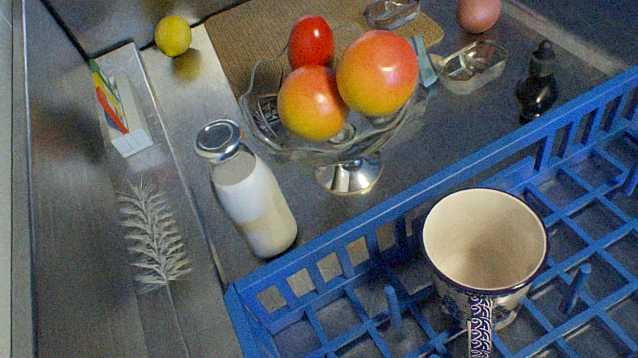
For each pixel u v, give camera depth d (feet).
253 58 2.432
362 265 1.481
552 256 1.442
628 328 1.271
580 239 1.419
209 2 2.757
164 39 2.487
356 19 2.456
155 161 1.987
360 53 1.306
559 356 1.264
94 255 1.414
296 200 1.796
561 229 1.492
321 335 1.389
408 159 1.805
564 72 1.919
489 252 1.383
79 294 1.203
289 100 1.461
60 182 1.443
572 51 1.973
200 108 2.284
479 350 1.068
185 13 2.737
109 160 2.055
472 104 1.916
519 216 1.172
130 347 1.335
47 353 0.950
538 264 1.046
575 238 1.463
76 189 1.540
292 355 1.421
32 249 1.103
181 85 2.440
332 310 1.484
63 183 1.461
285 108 1.478
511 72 1.984
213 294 1.519
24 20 1.927
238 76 2.360
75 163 1.652
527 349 1.244
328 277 1.560
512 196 1.167
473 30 2.109
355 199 1.739
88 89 2.360
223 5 2.806
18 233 1.142
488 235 1.322
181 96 2.379
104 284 1.379
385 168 1.801
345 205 1.731
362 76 1.304
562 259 1.430
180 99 2.365
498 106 1.879
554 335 1.251
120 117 1.971
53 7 2.417
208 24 2.750
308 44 1.533
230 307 1.203
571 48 1.970
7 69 1.684
